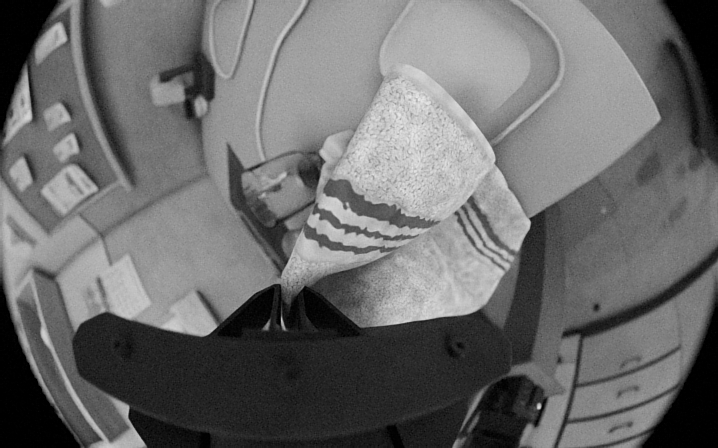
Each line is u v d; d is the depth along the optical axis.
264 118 0.314
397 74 0.078
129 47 0.214
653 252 0.353
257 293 0.088
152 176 0.565
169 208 0.678
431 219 0.122
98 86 0.202
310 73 0.215
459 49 0.117
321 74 0.207
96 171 0.327
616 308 0.541
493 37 0.099
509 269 0.942
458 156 0.100
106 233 0.482
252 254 0.774
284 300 0.092
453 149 0.096
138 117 0.375
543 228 0.520
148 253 0.566
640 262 0.418
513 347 0.305
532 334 0.286
